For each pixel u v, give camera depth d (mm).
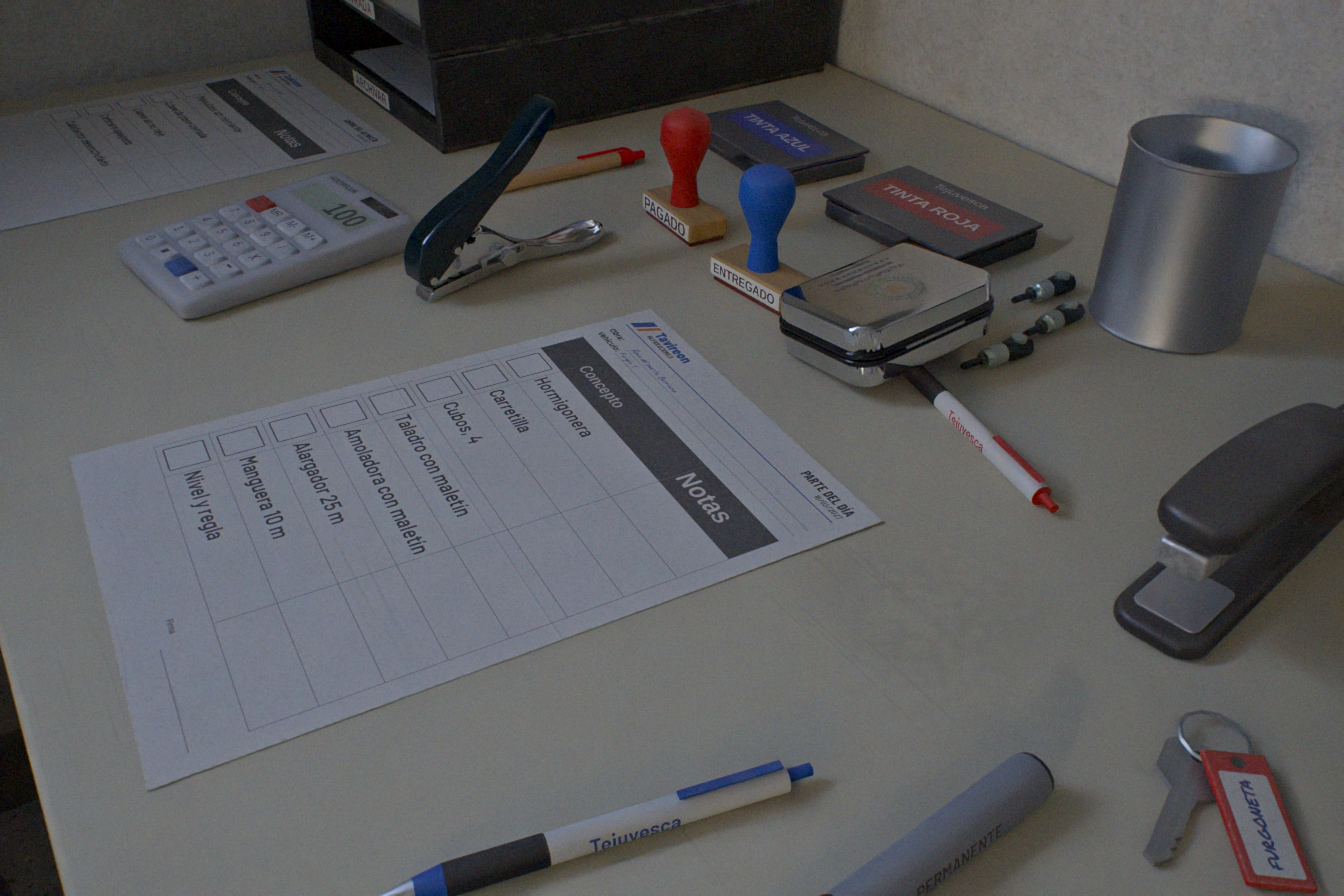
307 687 427
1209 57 726
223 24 999
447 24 793
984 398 587
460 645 445
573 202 773
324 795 389
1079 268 703
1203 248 590
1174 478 535
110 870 366
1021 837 379
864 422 569
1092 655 445
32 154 829
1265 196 577
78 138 854
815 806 388
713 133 834
